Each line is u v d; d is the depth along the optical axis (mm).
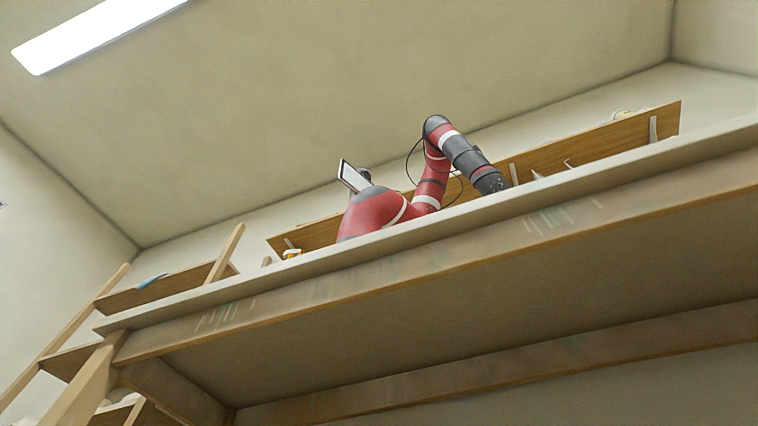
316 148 2366
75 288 2301
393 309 849
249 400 1091
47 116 2230
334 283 740
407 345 933
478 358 956
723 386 782
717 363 818
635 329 866
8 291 1984
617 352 839
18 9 1900
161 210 2646
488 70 2085
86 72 2079
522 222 672
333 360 971
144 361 914
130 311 881
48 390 1753
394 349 943
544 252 748
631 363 878
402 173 2200
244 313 774
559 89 2152
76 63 2051
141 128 2276
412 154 2372
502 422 878
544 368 871
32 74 2087
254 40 1984
